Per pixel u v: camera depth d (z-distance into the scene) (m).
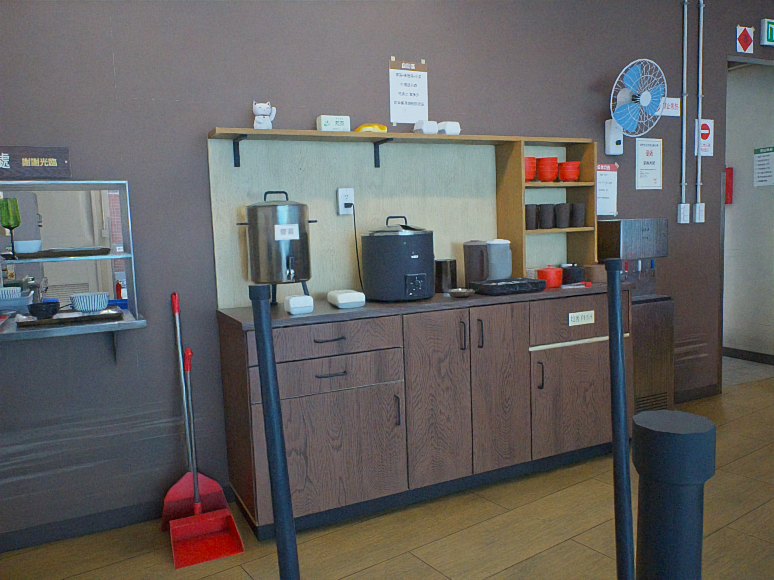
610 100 3.767
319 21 2.964
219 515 2.625
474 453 2.926
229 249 2.848
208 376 2.869
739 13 4.189
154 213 2.716
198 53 2.744
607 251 3.562
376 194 3.139
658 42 3.897
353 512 2.755
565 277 3.278
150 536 2.657
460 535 2.569
